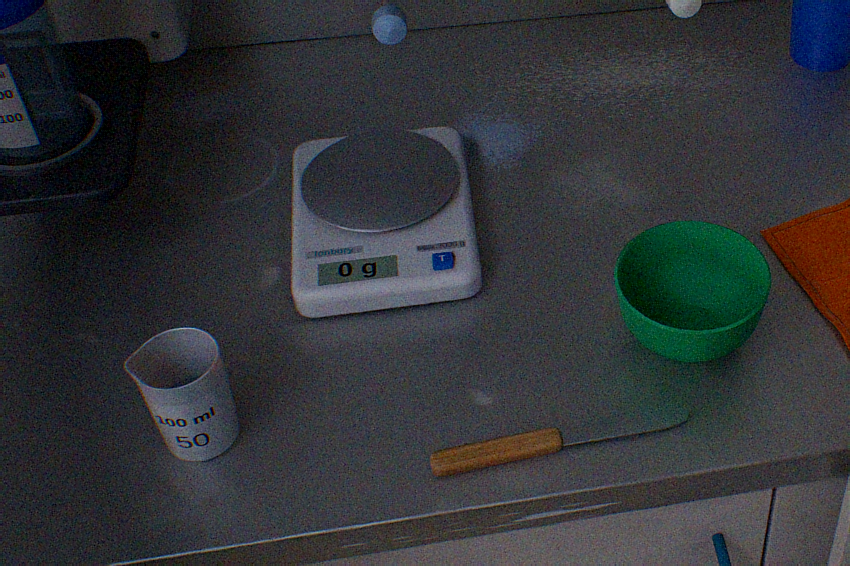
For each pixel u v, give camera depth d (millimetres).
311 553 845
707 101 1193
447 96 1184
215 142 1122
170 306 975
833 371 950
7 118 906
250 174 1092
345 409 907
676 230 967
